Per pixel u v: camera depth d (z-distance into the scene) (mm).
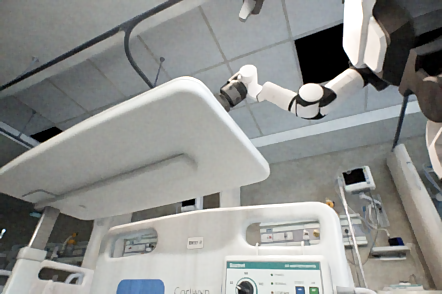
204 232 858
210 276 770
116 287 889
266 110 2799
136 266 900
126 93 2658
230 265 645
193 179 727
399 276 2247
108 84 2561
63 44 2027
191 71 2393
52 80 2541
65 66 2208
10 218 5501
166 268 846
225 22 1983
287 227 2837
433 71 597
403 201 2463
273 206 804
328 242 683
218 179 721
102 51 2069
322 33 2026
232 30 2037
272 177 3336
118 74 2450
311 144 3049
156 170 639
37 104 2844
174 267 836
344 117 2839
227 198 3028
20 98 2774
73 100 2767
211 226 858
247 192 3372
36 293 1619
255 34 2058
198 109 484
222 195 3049
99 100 2758
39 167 702
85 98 2739
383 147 2930
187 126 528
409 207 2346
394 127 2733
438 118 525
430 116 549
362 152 3004
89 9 1786
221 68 2352
